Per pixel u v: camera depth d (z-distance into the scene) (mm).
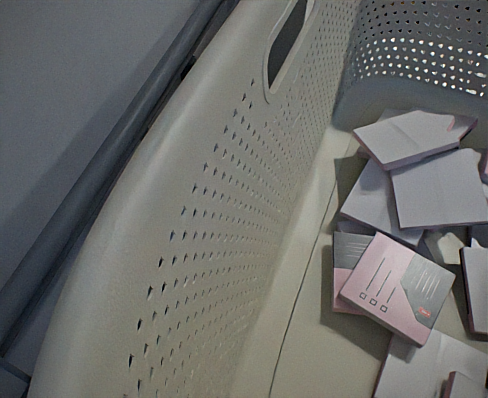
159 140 162
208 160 192
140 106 326
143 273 150
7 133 277
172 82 406
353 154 494
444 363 353
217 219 220
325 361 360
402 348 359
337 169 480
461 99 549
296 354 362
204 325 234
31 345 374
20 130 288
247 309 342
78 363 115
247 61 212
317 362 359
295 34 658
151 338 159
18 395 375
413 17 502
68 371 112
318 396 344
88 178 284
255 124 244
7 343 263
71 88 331
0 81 260
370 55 532
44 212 340
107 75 376
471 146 508
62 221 265
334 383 350
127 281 139
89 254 133
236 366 345
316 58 357
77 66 331
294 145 360
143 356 151
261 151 270
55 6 289
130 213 144
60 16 297
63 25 302
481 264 395
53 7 287
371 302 363
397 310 360
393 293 368
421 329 351
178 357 193
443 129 430
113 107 402
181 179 170
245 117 226
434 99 553
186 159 172
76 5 310
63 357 114
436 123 442
